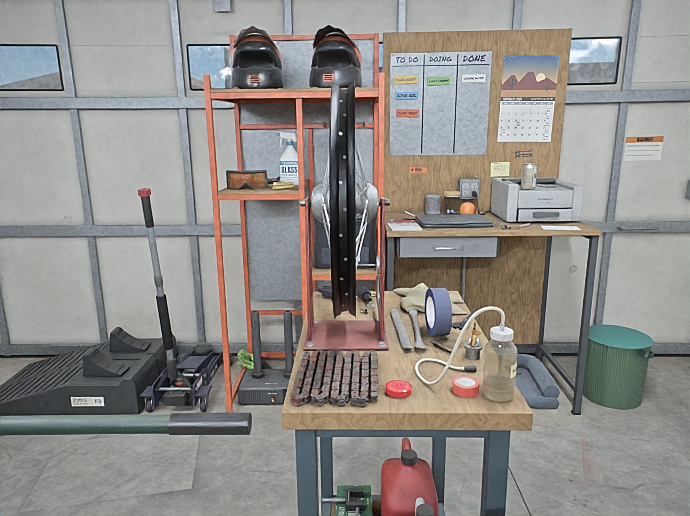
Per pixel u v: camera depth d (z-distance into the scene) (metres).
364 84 2.842
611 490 2.113
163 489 2.141
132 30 2.899
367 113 2.877
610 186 3.035
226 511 2.014
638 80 2.911
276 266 3.095
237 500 2.071
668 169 3.022
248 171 2.445
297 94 2.293
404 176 2.914
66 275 3.243
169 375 2.624
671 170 3.023
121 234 3.140
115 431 0.934
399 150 2.880
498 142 2.861
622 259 3.151
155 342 3.153
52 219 3.160
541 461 2.289
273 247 3.068
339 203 0.995
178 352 3.316
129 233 3.138
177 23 2.866
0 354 3.340
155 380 2.898
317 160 2.943
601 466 2.256
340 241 1.013
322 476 1.766
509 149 2.869
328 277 2.489
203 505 2.048
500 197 2.694
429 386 1.071
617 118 2.956
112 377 2.727
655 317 3.234
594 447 2.385
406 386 1.041
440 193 2.933
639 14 2.813
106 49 2.925
